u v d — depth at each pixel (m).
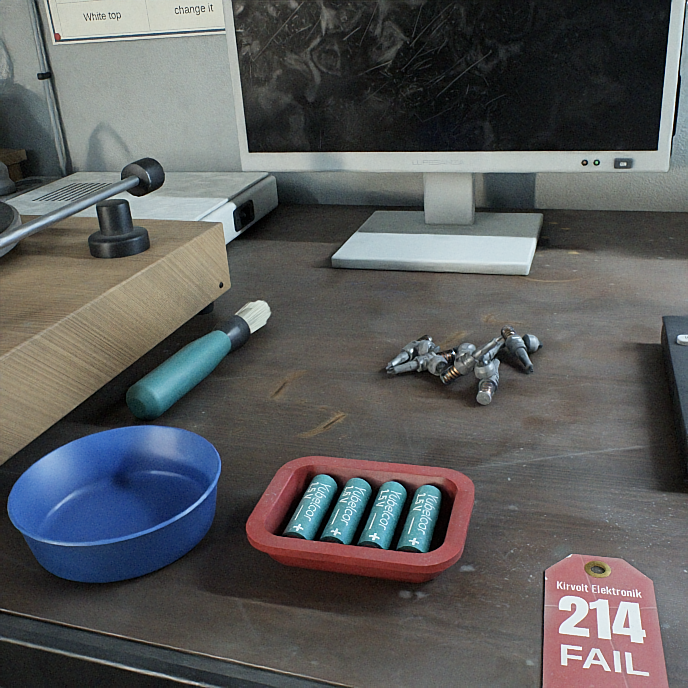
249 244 0.843
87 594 0.367
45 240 0.643
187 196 0.853
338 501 0.392
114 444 0.443
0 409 0.441
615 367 0.537
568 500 0.408
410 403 0.510
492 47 0.693
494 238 0.768
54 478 0.425
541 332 0.595
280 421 0.500
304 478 0.417
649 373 0.526
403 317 0.638
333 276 0.736
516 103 0.707
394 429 0.482
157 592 0.365
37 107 1.051
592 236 0.793
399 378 0.542
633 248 0.752
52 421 0.483
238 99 0.780
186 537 0.378
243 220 0.871
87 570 0.364
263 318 0.627
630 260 0.723
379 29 0.715
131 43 0.972
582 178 0.871
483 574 0.362
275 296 0.699
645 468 0.429
